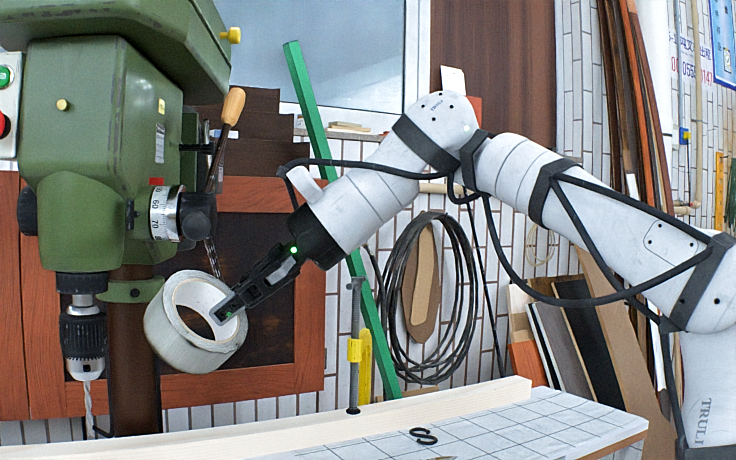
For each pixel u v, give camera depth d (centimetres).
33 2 49.8
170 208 64.8
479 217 207.3
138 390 80.5
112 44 57.4
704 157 290.9
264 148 132.4
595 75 237.9
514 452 85.8
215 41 81.1
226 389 121.9
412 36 202.0
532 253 222.1
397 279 190.9
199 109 134.1
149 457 75.1
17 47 60.4
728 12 306.5
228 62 94.7
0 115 53.9
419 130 60.5
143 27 56.0
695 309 43.5
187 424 157.9
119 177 59.5
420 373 197.9
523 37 229.9
